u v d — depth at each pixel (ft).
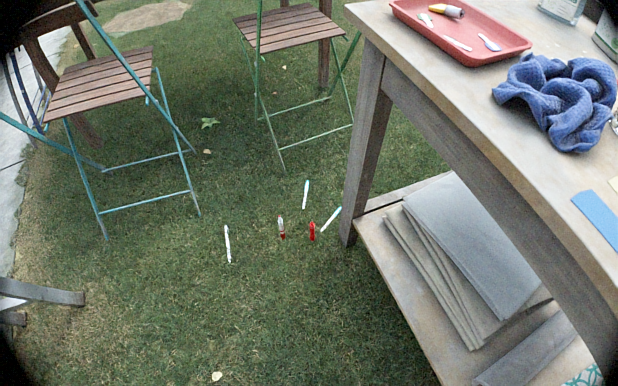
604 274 0.724
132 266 3.414
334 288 3.294
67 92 2.944
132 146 4.538
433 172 4.328
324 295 3.295
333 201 4.010
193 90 5.324
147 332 2.988
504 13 1.637
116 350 2.859
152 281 3.325
